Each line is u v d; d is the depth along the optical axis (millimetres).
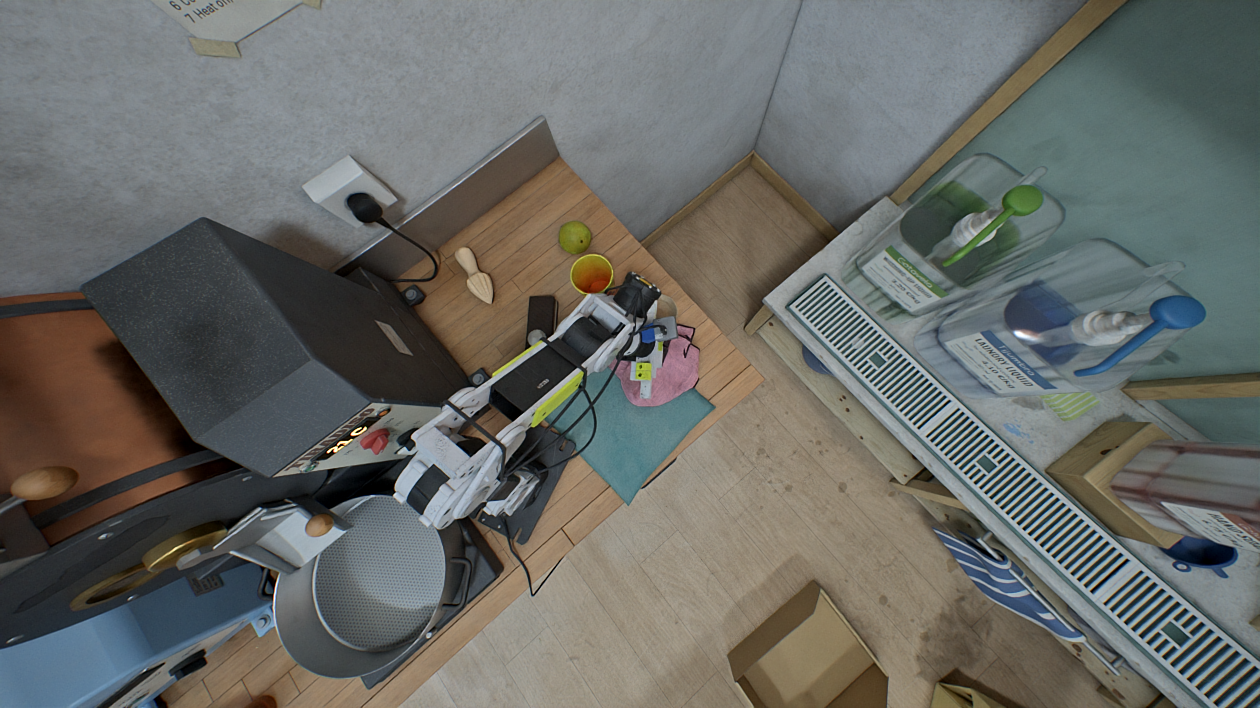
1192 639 1077
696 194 1764
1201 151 815
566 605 1574
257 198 650
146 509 471
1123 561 1120
